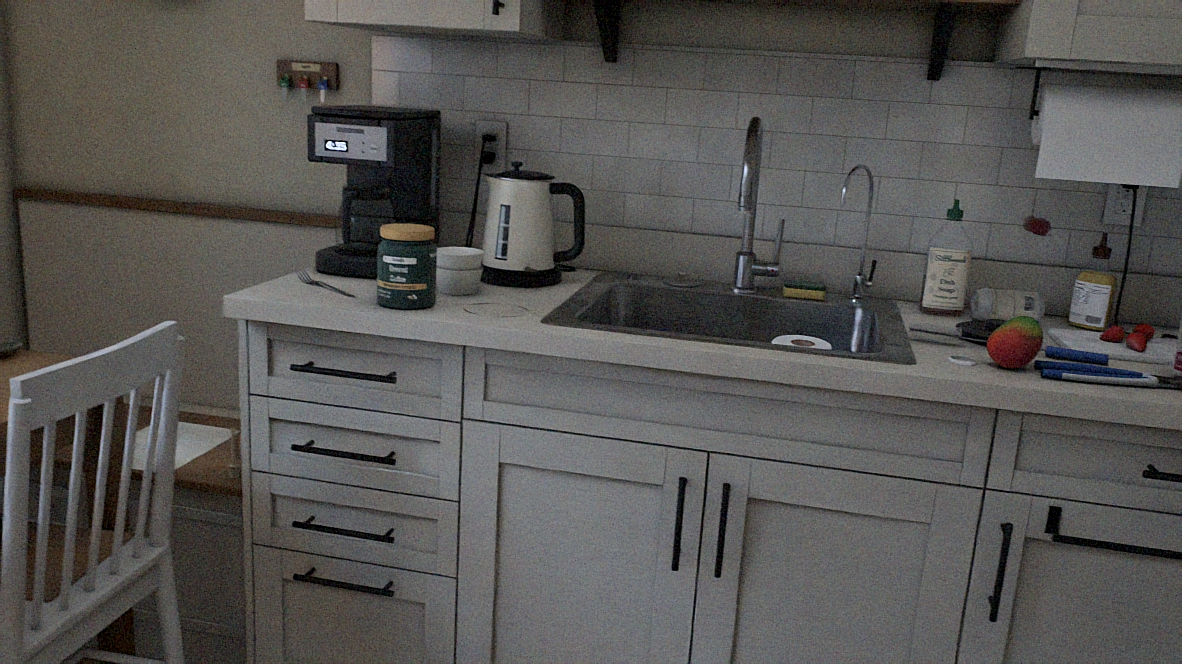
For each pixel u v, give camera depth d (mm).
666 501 1741
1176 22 1633
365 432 1855
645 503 1760
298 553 1939
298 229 2408
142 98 2444
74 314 2607
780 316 2067
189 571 2193
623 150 2198
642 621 1812
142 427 2400
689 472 1720
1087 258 2033
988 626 1661
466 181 2295
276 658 2006
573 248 2060
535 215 2020
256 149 2405
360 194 2019
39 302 2623
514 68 2212
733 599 1754
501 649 1893
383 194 2037
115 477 1916
